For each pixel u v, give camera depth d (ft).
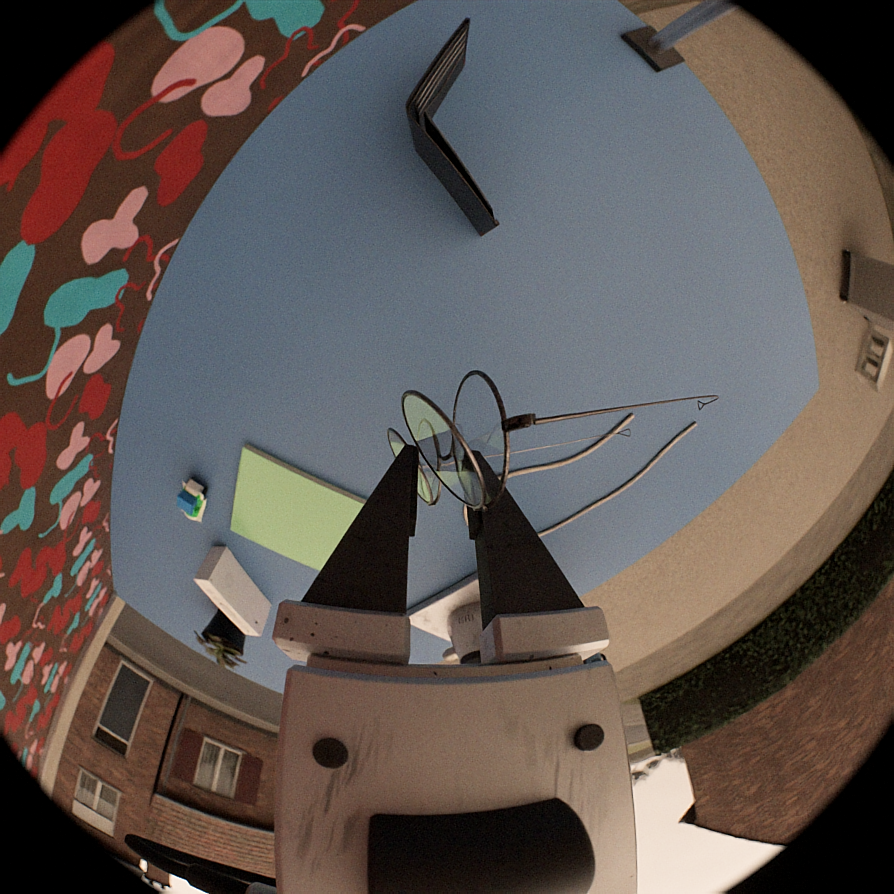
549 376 1.086
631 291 0.923
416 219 0.831
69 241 0.311
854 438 4.269
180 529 1.496
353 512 1.340
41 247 0.228
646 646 8.250
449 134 0.685
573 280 0.919
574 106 0.599
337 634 0.204
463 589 1.580
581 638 0.219
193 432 1.178
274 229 0.815
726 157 0.580
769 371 1.027
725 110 1.566
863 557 5.720
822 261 2.376
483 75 0.559
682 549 5.611
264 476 1.249
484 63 0.530
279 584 1.689
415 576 1.606
